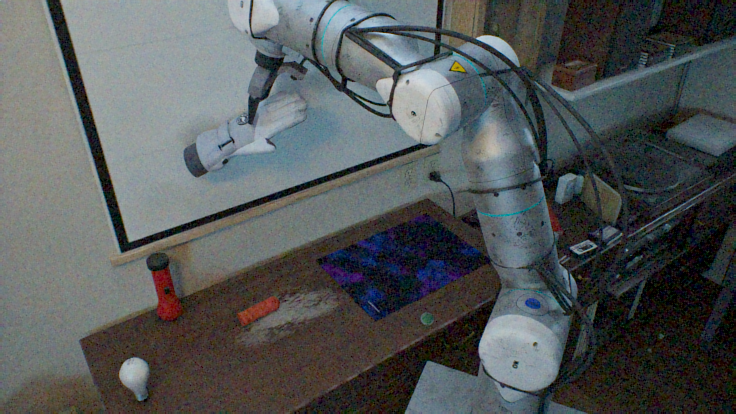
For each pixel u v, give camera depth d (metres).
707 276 2.835
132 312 1.431
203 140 1.228
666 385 2.274
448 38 1.651
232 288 1.499
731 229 2.681
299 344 1.331
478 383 0.939
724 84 2.507
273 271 1.559
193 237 1.409
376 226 1.744
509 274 0.860
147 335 1.355
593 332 0.755
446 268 1.569
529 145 0.777
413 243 1.667
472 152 0.787
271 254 1.623
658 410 2.173
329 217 1.694
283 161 1.478
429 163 1.845
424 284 1.511
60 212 1.208
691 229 2.277
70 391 1.428
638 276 2.178
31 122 1.095
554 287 0.833
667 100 2.674
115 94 1.149
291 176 1.516
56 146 1.142
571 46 1.878
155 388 1.223
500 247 0.835
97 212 1.257
